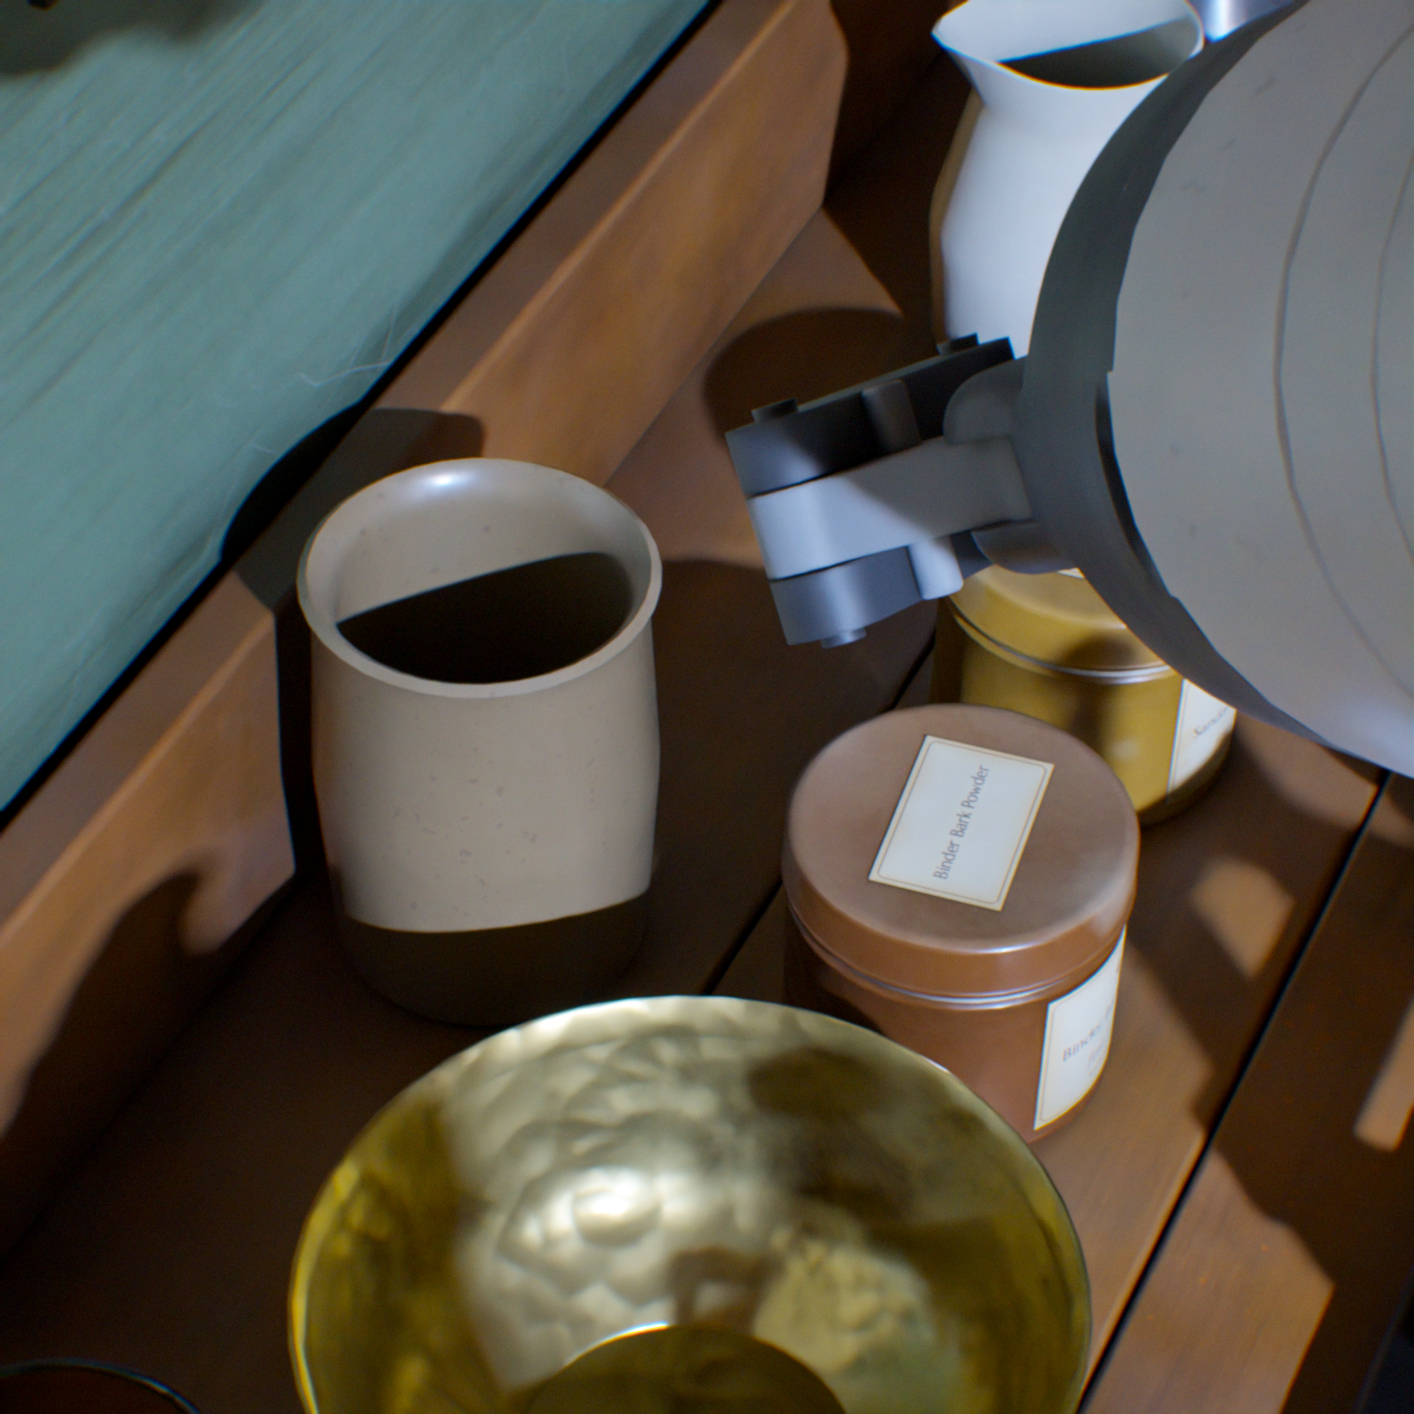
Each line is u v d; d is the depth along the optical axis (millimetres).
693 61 1073
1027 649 940
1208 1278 874
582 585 910
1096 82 1107
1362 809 990
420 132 947
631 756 883
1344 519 259
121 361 838
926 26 1222
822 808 878
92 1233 877
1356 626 273
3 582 820
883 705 1016
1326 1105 914
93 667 873
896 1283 845
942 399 420
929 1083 829
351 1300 806
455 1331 836
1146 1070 921
